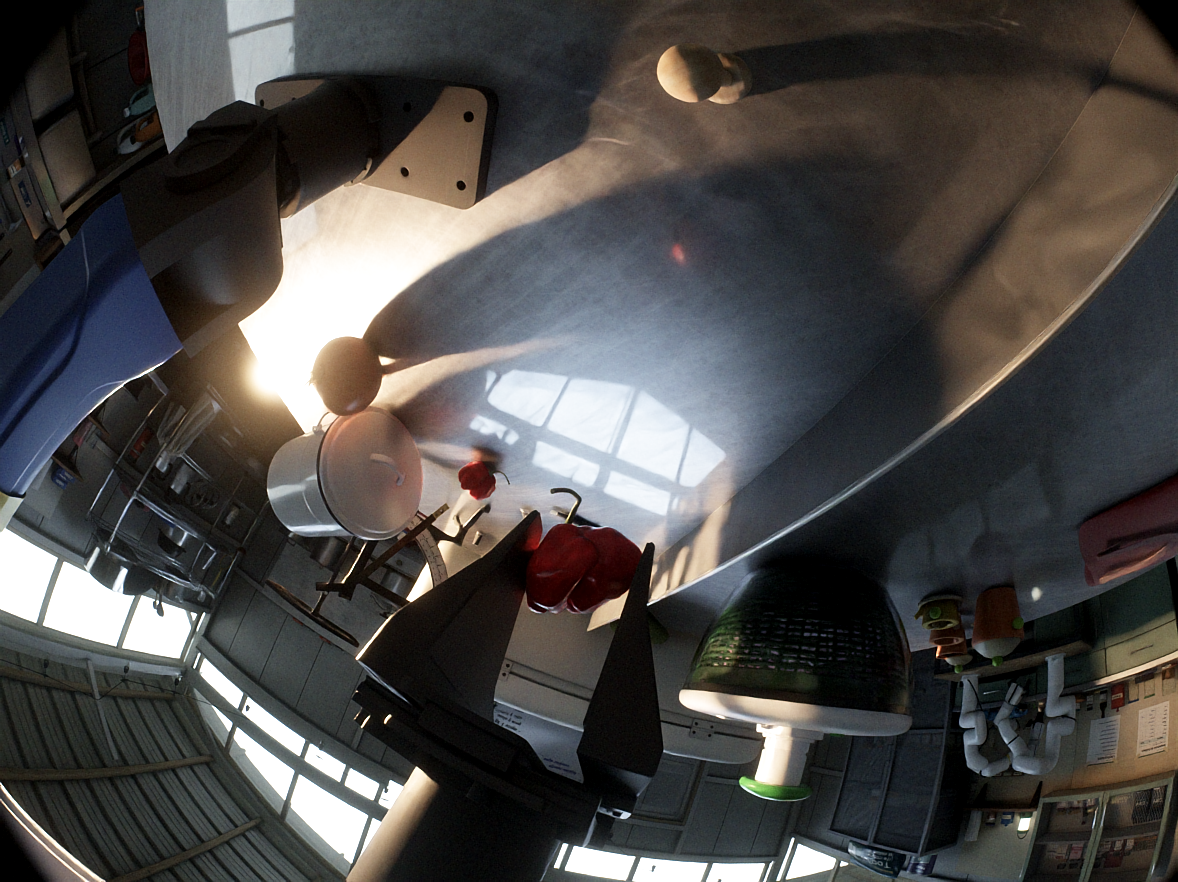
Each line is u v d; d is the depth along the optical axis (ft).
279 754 6.349
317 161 0.386
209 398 5.126
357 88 0.377
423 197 0.577
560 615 2.801
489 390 1.076
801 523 0.708
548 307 0.774
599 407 0.990
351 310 0.953
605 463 1.196
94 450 3.228
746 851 7.828
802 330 0.626
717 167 0.452
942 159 0.297
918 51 0.195
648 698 0.305
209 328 0.341
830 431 0.711
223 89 0.344
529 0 0.284
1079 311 0.195
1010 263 0.299
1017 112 0.174
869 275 0.492
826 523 1.077
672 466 1.097
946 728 4.833
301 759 6.554
